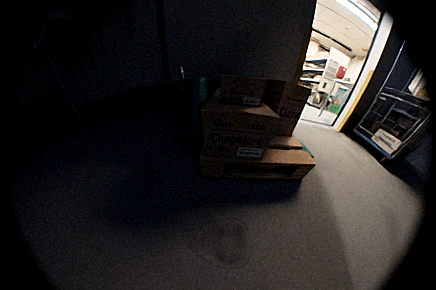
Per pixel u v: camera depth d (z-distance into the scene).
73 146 0.659
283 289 0.126
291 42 0.551
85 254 0.129
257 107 0.314
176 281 0.161
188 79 0.454
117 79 0.878
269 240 0.260
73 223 0.189
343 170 0.470
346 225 0.216
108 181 0.410
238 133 0.316
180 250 0.240
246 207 0.368
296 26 0.434
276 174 0.469
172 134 0.795
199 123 0.515
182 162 0.559
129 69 0.814
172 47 0.699
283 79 0.820
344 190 0.353
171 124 0.944
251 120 0.278
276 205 0.363
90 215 0.249
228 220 0.330
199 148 0.549
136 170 0.494
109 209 0.299
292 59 0.659
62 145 0.675
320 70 1.819
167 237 0.268
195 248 0.250
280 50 0.631
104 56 0.637
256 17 0.464
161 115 1.164
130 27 0.488
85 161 0.503
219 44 0.679
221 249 0.250
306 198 0.367
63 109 0.906
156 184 0.438
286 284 0.136
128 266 0.162
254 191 0.424
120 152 0.608
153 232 0.274
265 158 0.396
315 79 2.019
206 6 0.431
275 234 0.273
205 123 0.304
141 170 0.497
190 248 0.249
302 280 0.131
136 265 0.173
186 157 0.592
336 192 0.356
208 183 0.460
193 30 0.590
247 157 0.387
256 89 0.277
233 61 0.783
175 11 0.451
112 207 0.310
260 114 0.262
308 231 0.254
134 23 0.468
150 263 0.190
